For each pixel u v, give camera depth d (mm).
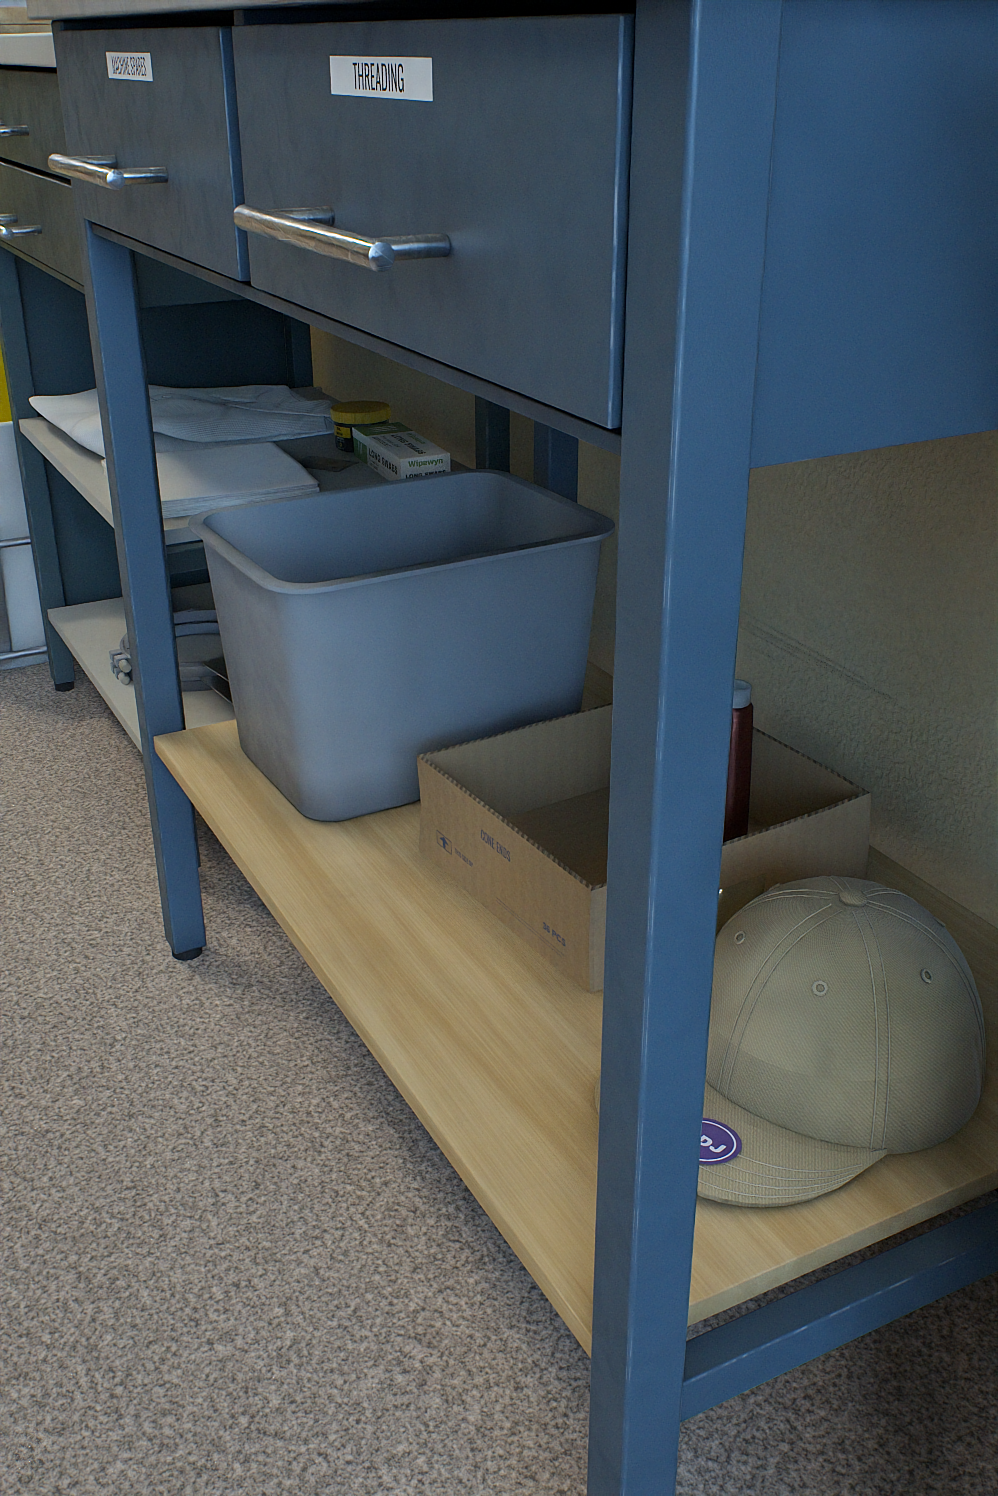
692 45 445
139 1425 997
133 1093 1312
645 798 565
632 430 519
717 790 572
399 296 663
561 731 1211
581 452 1542
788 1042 843
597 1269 701
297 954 1509
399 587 1147
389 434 1709
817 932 860
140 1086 1321
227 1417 1003
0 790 1845
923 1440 982
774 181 480
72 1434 991
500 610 1206
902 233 513
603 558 1547
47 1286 1109
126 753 1938
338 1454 976
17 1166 1228
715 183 466
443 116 589
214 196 864
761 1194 818
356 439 1739
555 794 1234
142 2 870
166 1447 982
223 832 1212
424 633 1178
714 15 443
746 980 866
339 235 604
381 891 1126
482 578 1183
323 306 747
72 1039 1384
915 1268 799
